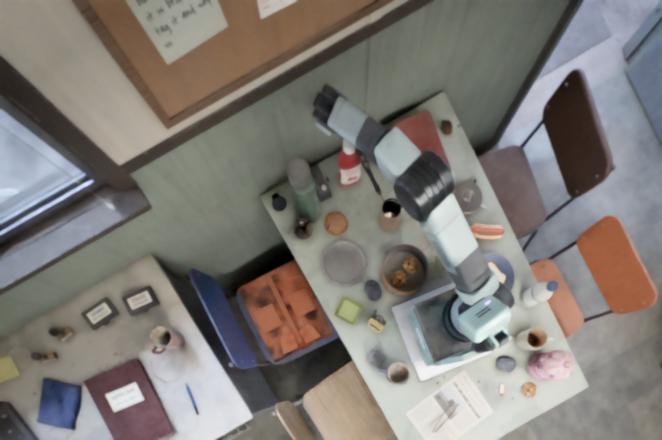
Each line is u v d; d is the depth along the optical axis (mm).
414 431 1440
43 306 1273
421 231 1364
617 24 2027
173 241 1323
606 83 2055
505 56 1352
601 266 1476
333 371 2127
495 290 947
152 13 656
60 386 1329
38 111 710
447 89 1350
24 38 607
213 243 1473
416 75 1192
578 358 2208
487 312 722
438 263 1380
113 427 1350
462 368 1426
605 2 2012
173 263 1453
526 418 1463
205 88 839
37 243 995
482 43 1218
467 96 1463
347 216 1343
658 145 2108
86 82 713
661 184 2132
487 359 1429
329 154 1336
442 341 1156
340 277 1358
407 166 736
